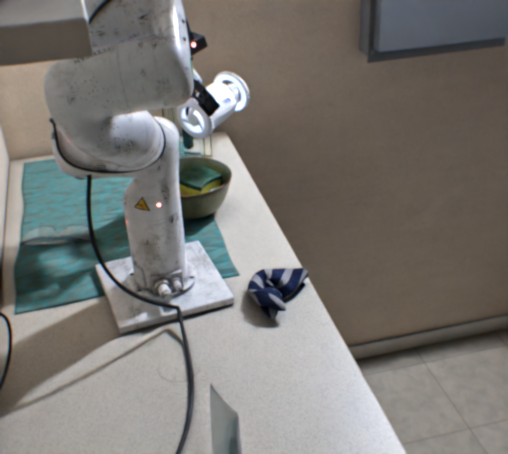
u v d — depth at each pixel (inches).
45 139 70.89
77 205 62.23
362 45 72.92
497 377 92.54
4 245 57.31
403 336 96.53
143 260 48.29
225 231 57.71
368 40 70.42
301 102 75.68
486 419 86.58
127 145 35.76
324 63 74.07
